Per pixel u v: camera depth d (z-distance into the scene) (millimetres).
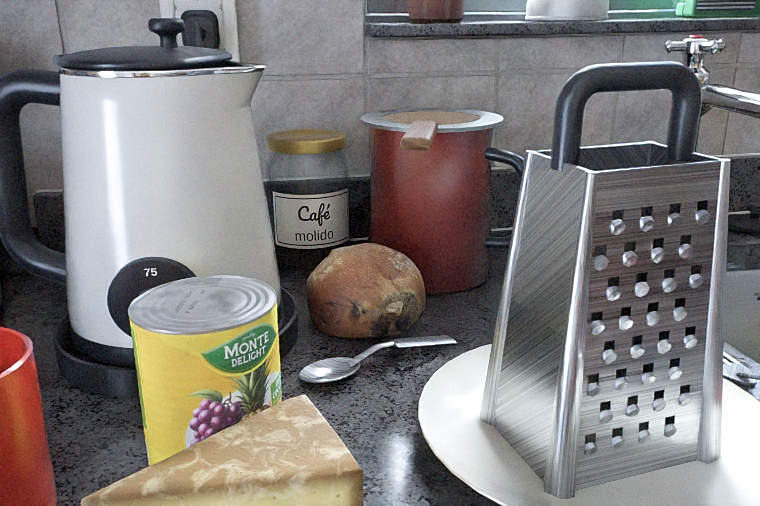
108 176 448
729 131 877
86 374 477
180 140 449
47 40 690
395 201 627
